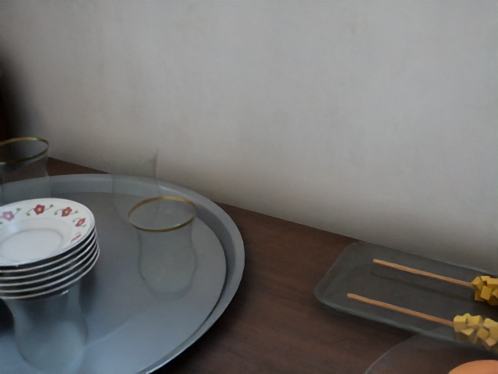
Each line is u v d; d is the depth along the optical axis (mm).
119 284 593
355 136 655
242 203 755
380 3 591
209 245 653
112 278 602
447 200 636
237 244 632
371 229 688
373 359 516
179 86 731
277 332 543
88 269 577
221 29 678
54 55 800
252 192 742
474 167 610
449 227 646
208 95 718
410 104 615
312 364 510
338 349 526
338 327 550
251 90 690
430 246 664
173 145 769
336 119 657
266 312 566
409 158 637
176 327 541
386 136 639
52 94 828
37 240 590
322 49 635
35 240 590
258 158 720
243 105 702
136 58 744
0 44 836
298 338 537
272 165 715
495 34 556
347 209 692
